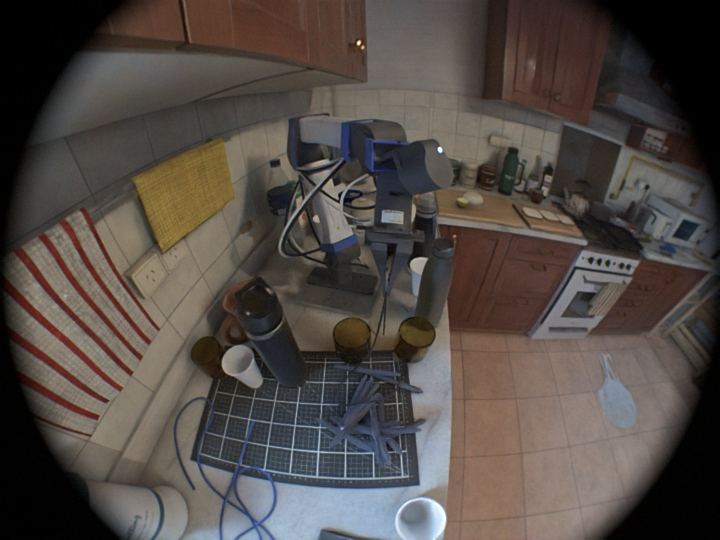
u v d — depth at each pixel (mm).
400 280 712
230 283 622
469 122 1186
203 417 384
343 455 352
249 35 145
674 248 844
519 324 1399
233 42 132
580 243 898
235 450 341
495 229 981
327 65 340
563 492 660
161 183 306
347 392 453
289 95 775
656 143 749
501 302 1309
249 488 288
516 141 1176
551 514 597
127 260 304
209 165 416
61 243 153
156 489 218
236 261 661
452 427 1095
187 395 419
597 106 734
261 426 387
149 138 298
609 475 635
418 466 328
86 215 183
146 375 337
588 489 625
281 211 727
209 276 548
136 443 267
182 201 362
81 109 109
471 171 1242
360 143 324
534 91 749
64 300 157
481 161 1325
